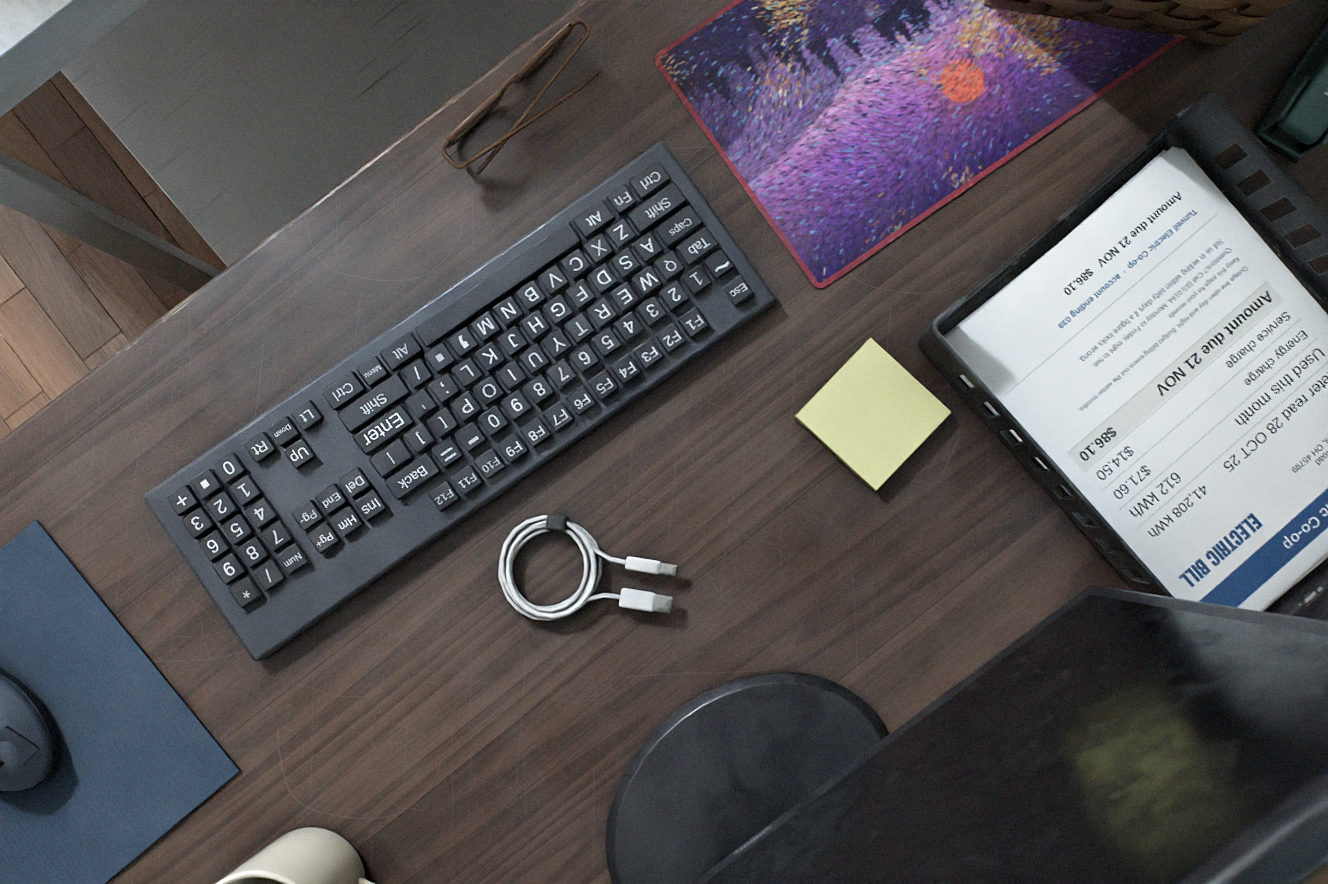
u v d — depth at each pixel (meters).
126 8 0.729
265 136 1.253
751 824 0.670
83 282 1.473
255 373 0.706
